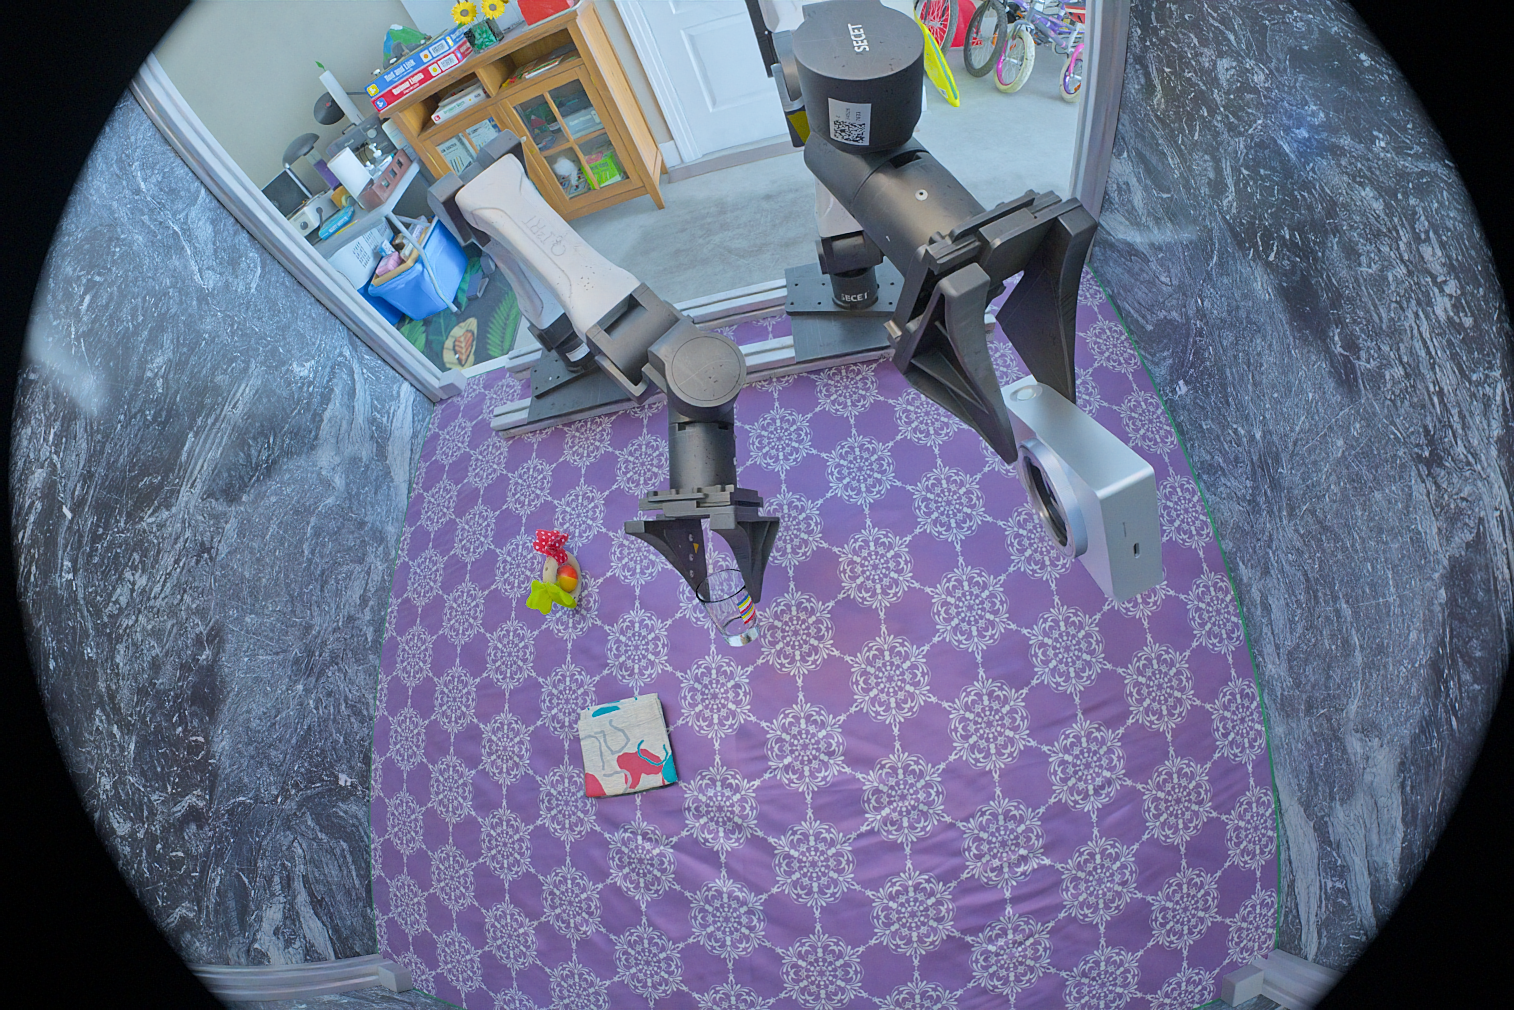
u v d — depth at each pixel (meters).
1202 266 0.465
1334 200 0.243
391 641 0.745
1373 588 0.274
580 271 0.425
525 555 0.753
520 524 0.780
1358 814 0.243
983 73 2.364
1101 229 0.680
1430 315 0.178
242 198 0.488
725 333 0.851
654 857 0.530
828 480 0.693
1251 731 0.428
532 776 0.602
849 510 0.669
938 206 0.237
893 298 0.731
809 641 0.608
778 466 0.719
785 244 2.080
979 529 0.618
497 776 0.611
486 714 0.654
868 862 0.484
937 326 0.250
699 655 0.630
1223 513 0.518
